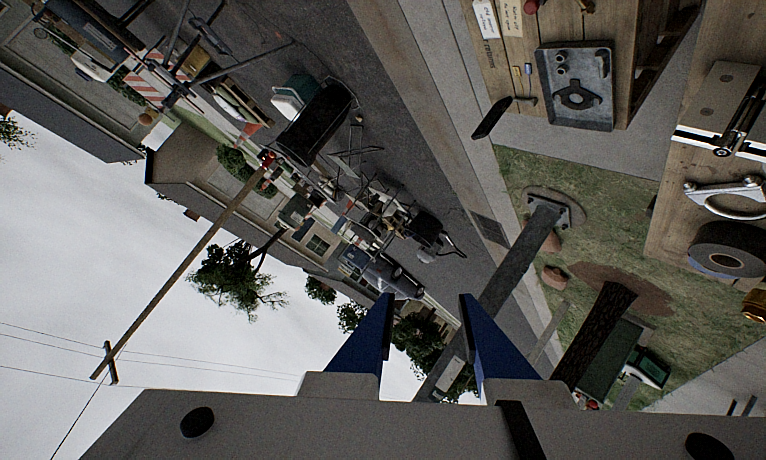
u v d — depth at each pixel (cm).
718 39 36.9
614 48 74.5
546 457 5.8
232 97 537.8
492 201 305.5
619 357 328.4
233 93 523.6
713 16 35.5
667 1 89.3
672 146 51.8
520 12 81.7
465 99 201.9
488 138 221.8
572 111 97.7
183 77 526.5
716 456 5.5
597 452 5.9
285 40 285.5
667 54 92.6
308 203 437.5
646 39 87.8
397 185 450.4
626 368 405.5
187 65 454.6
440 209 424.1
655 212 66.9
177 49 484.4
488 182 277.5
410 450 6.1
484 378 9.0
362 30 208.3
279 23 266.3
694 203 58.8
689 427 6.2
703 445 5.7
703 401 429.8
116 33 249.2
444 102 219.8
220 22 341.2
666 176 57.5
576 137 172.2
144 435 6.6
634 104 89.8
